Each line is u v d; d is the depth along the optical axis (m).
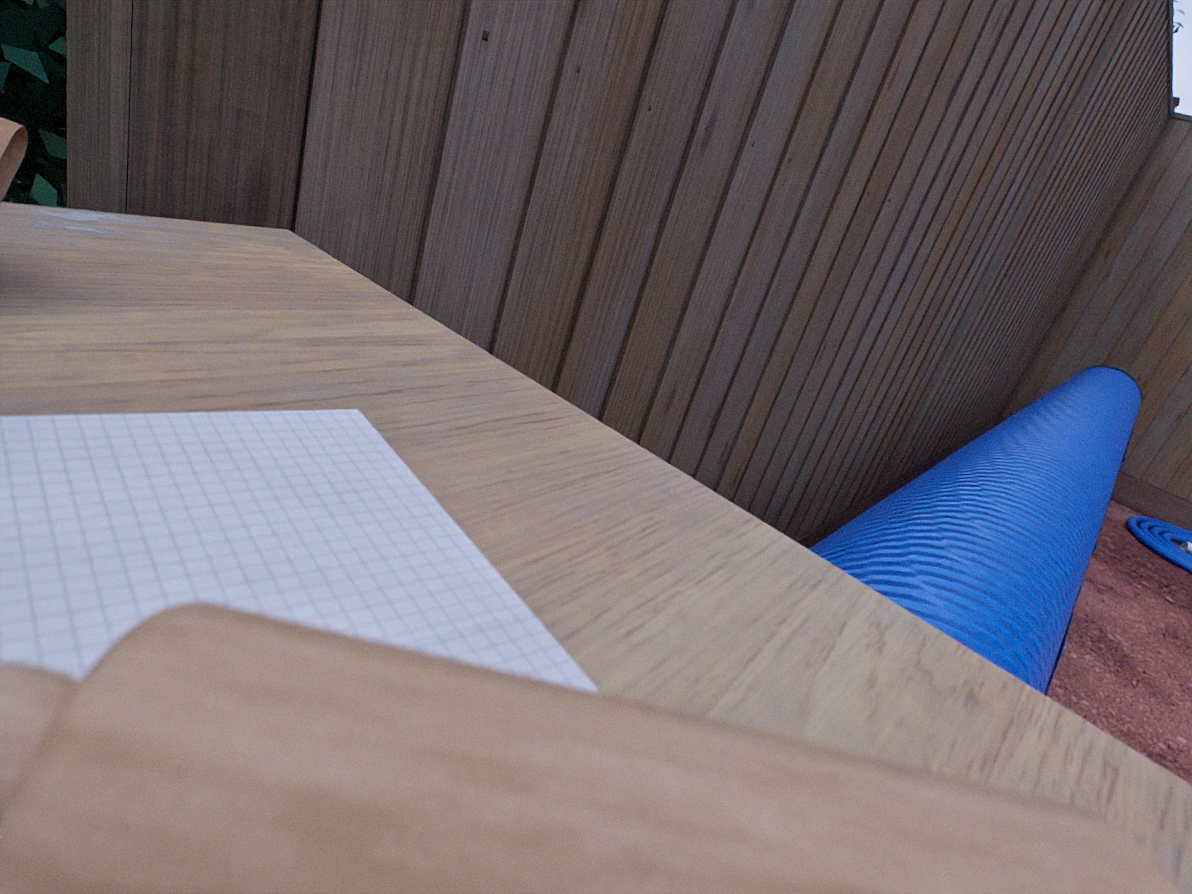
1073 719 0.201
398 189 0.516
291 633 0.088
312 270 0.358
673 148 0.731
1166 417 3.642
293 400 0.231
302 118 0.439
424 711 0.082
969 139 1.413
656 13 0.627
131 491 0.166
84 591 0.136
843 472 1.934
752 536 0.242
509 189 0.594
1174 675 2.203
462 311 0.617
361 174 0.487
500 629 0.162
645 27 0.624
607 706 0.093
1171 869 0.159
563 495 0.228
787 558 0.235
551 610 0.174
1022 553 0.909
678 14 0.640
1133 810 0.173
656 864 0.077
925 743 0.172
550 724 0.086
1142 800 0.178
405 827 0.073
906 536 0.834
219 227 0.376
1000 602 0.770
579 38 0.570
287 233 0.405
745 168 0.844
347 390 0.249
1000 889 0.086
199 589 0.146
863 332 1.486
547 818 0.077
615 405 0.875
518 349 0.693
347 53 0.442
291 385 0.239
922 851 0.086
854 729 0.169
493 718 0.084
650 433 0.980
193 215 0.418
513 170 0.588
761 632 0.193
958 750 0.173
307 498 0.184
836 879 0.081
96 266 0.280
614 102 0.638
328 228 0.486
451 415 0.256
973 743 0.178
